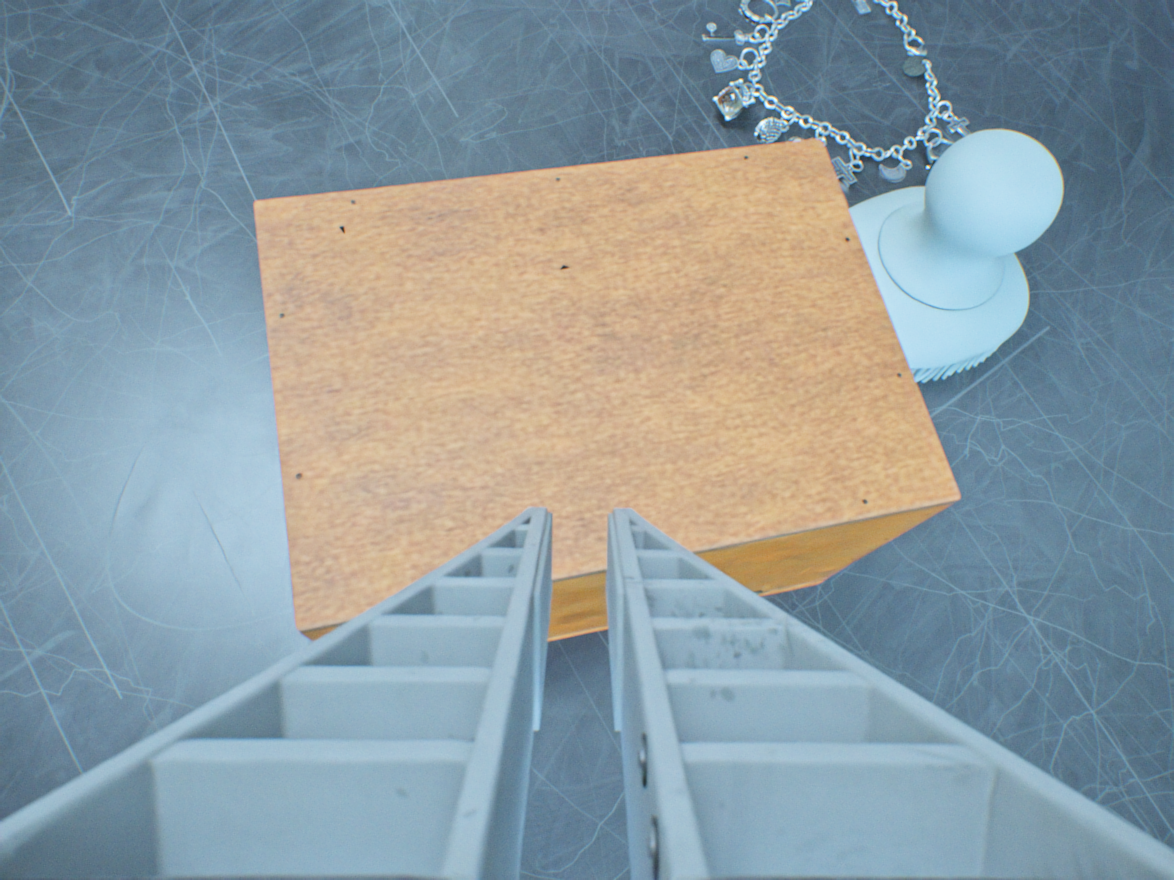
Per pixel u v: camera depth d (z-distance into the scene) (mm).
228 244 364
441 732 92
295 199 241
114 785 71
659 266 246
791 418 232
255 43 406
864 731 93
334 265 235
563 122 408
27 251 353
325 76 403
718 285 245
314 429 216
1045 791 71
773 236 254
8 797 280
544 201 250
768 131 406
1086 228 417
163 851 76
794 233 255
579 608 259
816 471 226
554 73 419
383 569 205
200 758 74
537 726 126
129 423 330
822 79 436
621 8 440
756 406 232
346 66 407
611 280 242
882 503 225
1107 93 453
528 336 233
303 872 77
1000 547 349
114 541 313
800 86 433
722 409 230
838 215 259
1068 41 464
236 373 343
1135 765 322
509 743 82
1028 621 339
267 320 226
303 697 91
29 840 64
